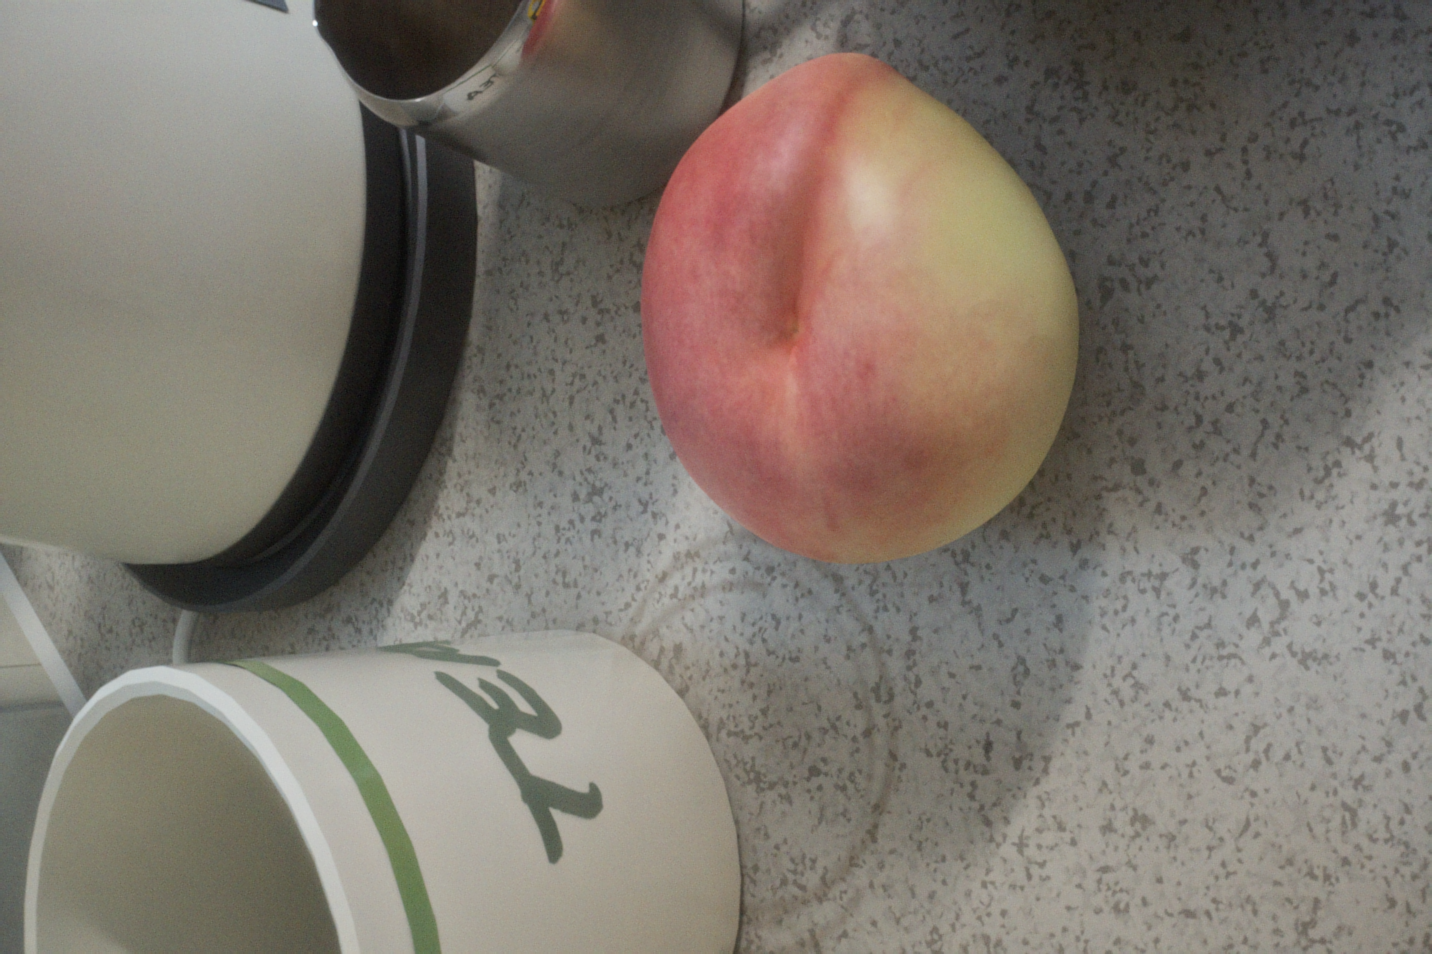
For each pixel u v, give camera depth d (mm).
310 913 275
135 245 246
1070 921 240
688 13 259
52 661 413
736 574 281
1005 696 249
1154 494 236
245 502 303
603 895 224
